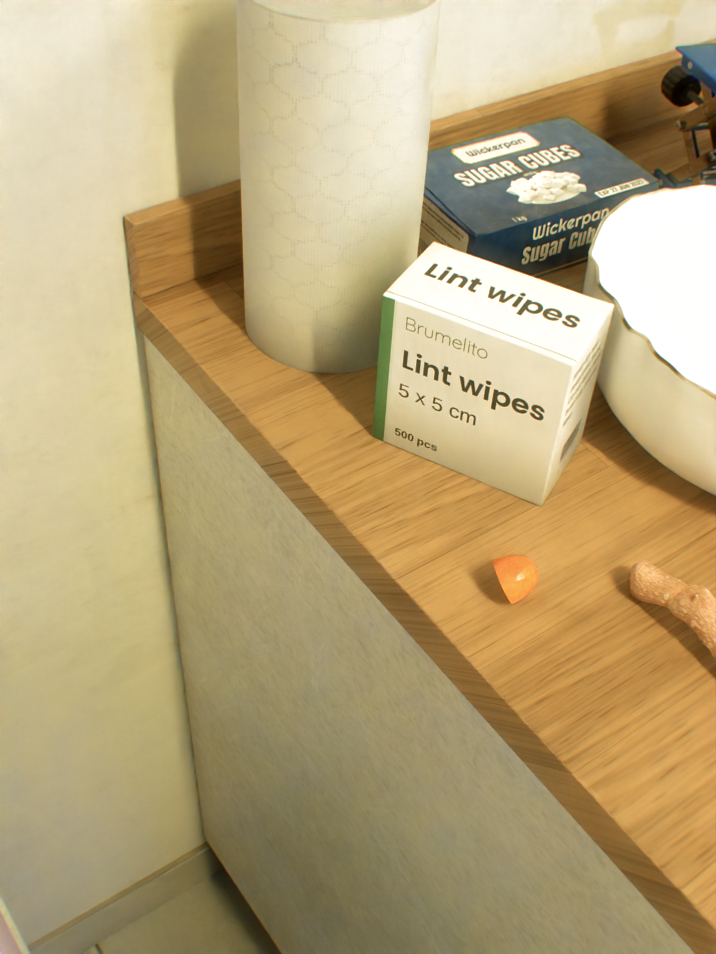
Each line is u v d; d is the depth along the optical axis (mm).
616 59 921
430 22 581
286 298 679
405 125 609
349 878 903
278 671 841
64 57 634
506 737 563
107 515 893
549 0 834
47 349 756
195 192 750
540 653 569
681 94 894
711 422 585
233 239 774
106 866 1243
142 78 672
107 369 799
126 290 766
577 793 525
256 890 1213
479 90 849
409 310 598
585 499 648
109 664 1016
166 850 1305
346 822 851
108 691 1040
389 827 775
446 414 632
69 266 725
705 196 735
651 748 532
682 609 563
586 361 592
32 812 1088
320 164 609
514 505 641
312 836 944
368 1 571
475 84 843
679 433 605
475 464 646
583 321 593
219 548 842
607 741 534
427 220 781
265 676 873
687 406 591
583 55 894
